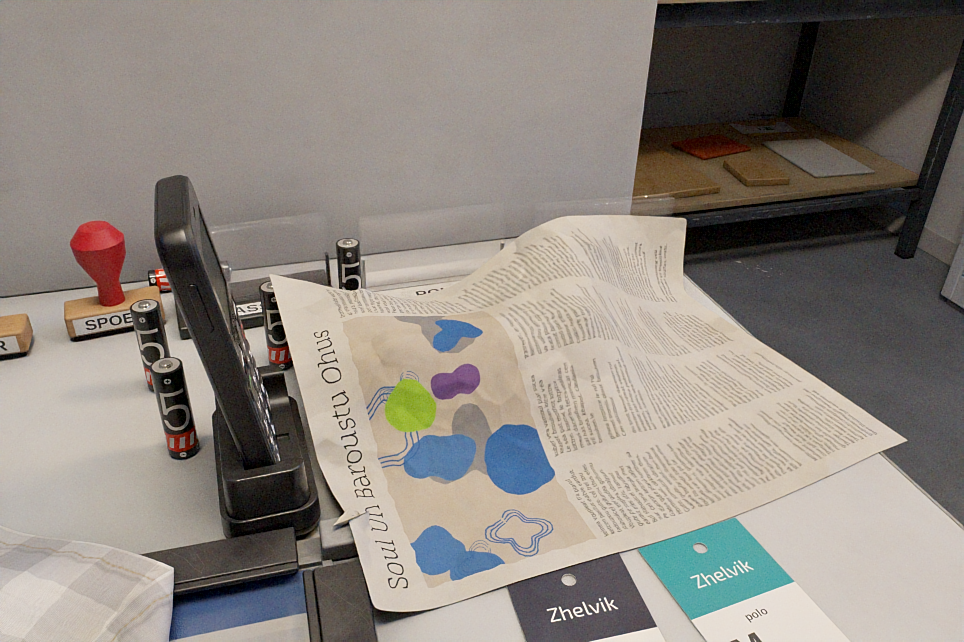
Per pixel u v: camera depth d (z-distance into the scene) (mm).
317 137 508
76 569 304
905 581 327
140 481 365
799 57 2731
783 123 2740
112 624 281
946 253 2401
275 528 328
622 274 487
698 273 2315
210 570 307
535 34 517
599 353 400
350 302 405
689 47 2670
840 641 300
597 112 559
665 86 2716
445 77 514
